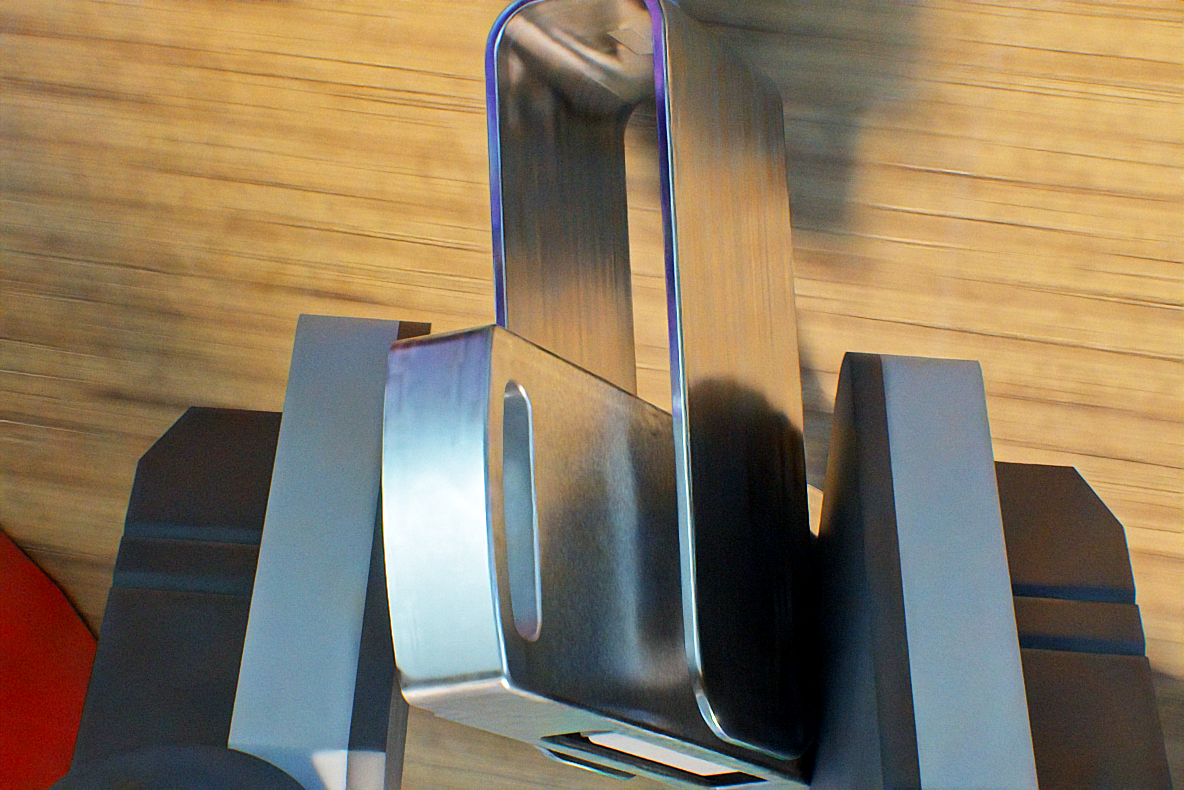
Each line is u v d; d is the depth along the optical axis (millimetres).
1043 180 187
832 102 189
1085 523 173
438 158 197
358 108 197
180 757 145
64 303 210
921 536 164
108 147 204
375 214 200
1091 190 187
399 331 176
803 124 190
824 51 187
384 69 196
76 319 210
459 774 218
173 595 163
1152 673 200
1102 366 191
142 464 172
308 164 200
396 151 198
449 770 218
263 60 198
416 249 201
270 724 149
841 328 195
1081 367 192
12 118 205
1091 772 157
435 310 202
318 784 149
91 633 221
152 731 155
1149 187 185
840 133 189
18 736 212
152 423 212
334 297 204
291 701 151
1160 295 188
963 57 185
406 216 200
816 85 188
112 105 202
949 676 155
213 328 207
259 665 153
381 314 204
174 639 160
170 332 209
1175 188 185
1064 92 184
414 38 194
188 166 203
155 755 145
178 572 164
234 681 158
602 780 215
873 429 171
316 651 154
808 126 190
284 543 160
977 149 187
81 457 215
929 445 171
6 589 216
